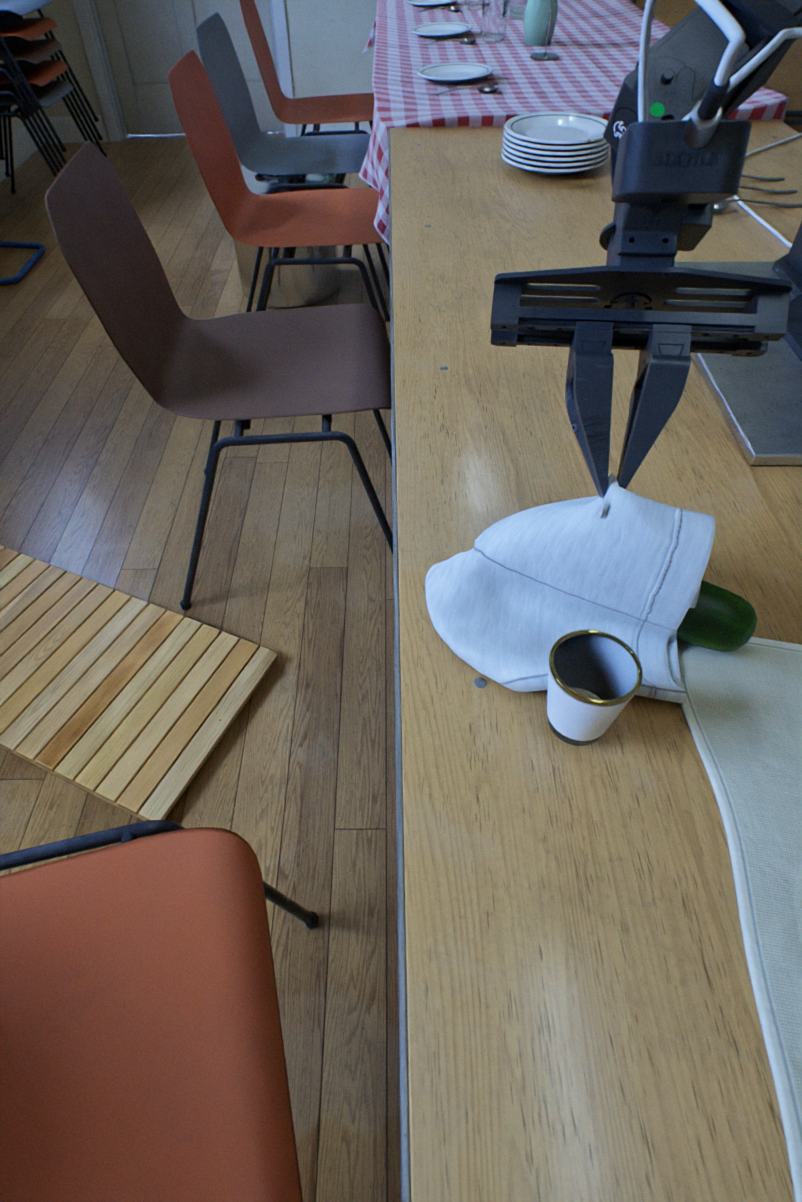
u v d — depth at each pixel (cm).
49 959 59.2
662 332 35.6
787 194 102.7
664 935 33.6
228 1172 49.2
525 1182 27.5
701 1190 27.3
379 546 156.2
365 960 98.2
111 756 118.0
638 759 40.0
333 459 178.9
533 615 46.1
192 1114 51.6
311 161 209.8
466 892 35.2
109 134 380.0
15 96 260.9
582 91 146.9
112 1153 50.3
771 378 65.6
